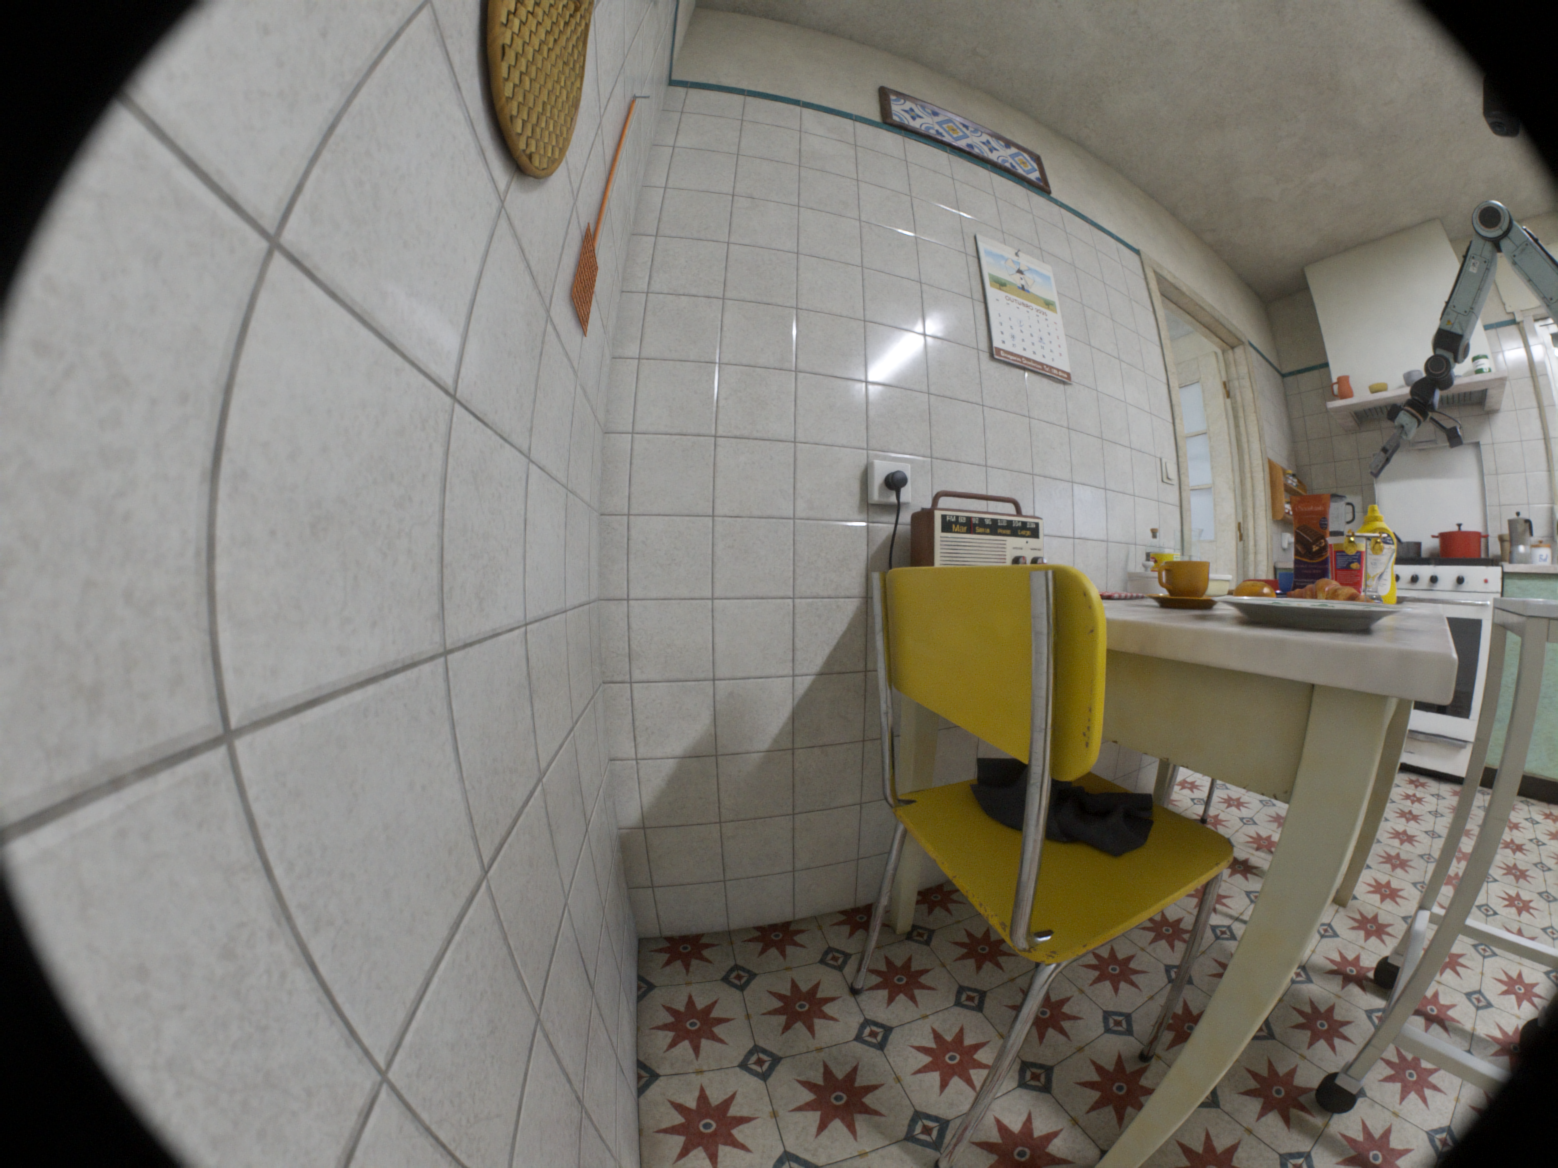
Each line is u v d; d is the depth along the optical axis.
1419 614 0.264
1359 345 1.023
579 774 0.501
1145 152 1.001
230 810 0.055
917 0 0.621
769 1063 0.482
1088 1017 0.495
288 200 0.052
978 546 0.772
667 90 0.668
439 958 0.135
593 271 0.450
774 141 0.757
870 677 0.874
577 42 0.172
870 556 0.863
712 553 0.775
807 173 0.785
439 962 0.134
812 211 0.795
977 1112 0.282
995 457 0.946
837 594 0.846
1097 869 0.392
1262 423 1.459
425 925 0.134
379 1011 0.083
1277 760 0.225
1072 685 0.279
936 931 0.795
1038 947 0.297
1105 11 0.498
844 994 0.636
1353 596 0.313
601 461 0.699
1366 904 0.438
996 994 0.597
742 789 0.807
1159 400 1.159
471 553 0.240
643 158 0.624
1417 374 0.745
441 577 0.202
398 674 0.157
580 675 0.556
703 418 0.758
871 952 0.628
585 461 0.574
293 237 0.061
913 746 0.768
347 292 0.095
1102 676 0.259
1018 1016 0.295
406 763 0.154
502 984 0.186
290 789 0.081
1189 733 0.307
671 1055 0.480
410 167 0.099
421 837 0.153
